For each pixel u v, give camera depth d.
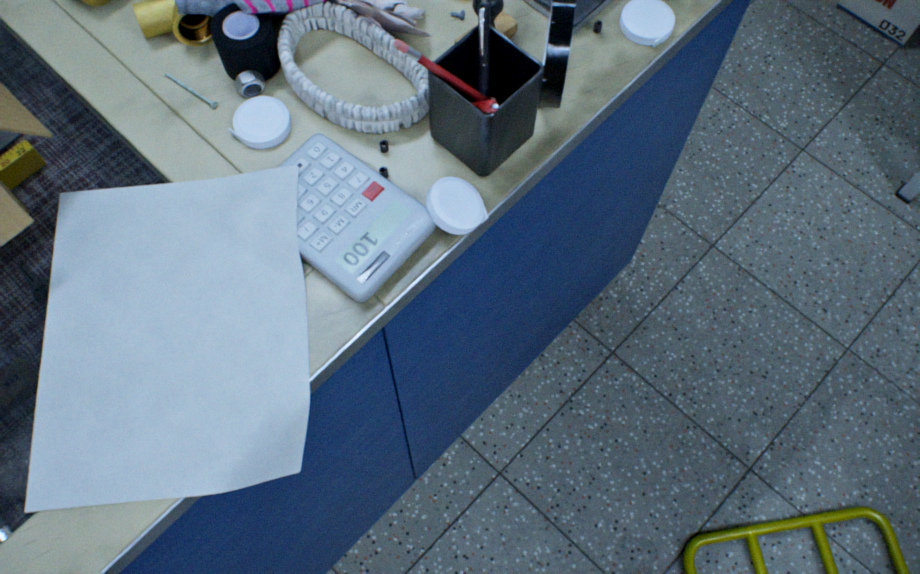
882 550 1.486
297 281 0.692
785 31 1.973
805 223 1.760
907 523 1.505
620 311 1.677
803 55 1.944
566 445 1.565
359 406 0.867
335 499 1.068
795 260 1.724
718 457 1.556
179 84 0.777
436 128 0.730
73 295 0.691
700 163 1.822
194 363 0.666
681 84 0.986
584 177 0.935
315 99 0.743
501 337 1.175
